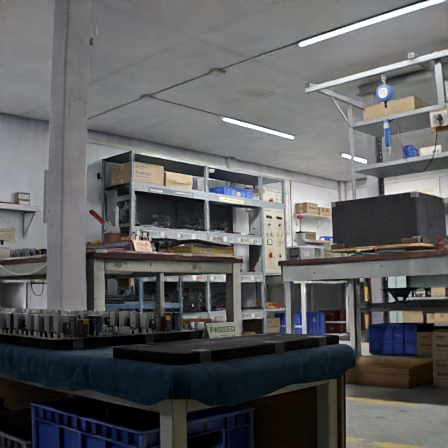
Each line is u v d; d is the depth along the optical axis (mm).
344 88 5164
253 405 1350
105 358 1010
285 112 5873
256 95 5346
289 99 5468
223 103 5565
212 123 6229
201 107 5676
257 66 4639
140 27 3888
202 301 7172
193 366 903
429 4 3479
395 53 4359
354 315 4389
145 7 3603
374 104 5028
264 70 4727
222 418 1204
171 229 6275
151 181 6215
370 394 3416
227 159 7793
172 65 4587
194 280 6440
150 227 6080
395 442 2292
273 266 7386
